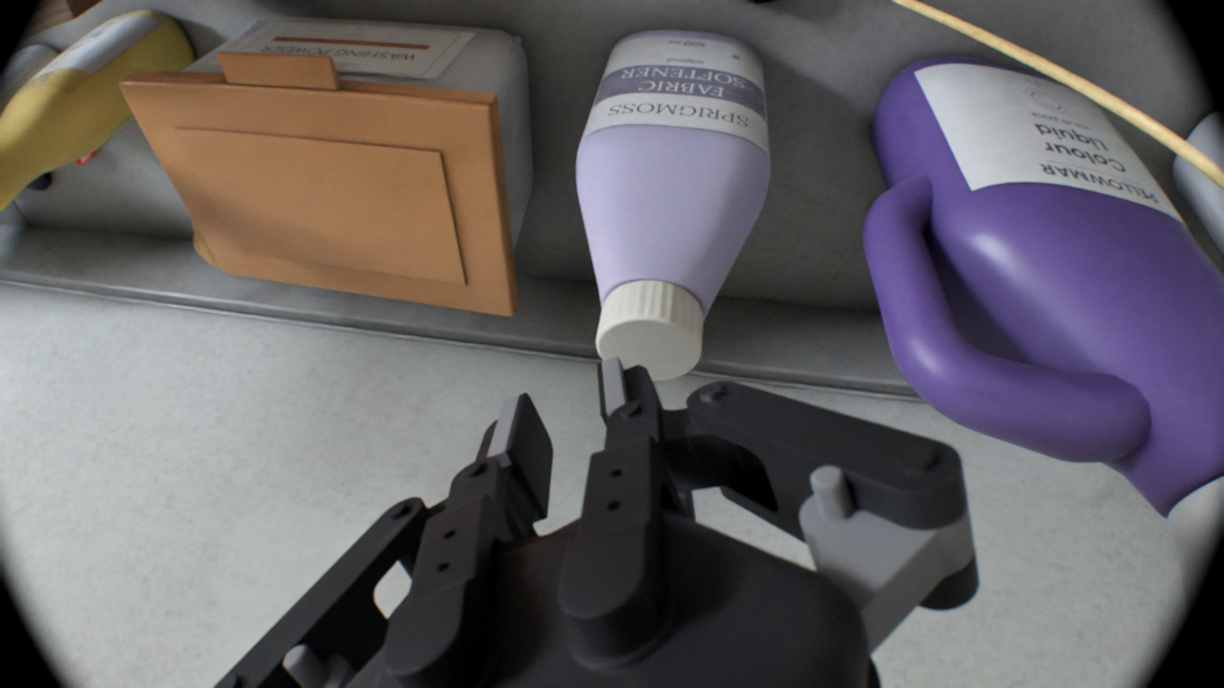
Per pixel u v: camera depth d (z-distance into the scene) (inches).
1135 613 11.94
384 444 15.42
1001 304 8.17
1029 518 13.81
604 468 3.95
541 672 2.80
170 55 13.05
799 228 15.64
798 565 2.89
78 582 12.56
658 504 3.59
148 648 11.73
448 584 3.40
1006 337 8.26
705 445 4.66
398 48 11.35
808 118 13.13
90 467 14.72
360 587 4.23
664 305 7.23
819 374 16.15
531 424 6.42
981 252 8.27
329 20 12.59
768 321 17.41
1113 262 7.28
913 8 7.11
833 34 11.55
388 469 14.94
